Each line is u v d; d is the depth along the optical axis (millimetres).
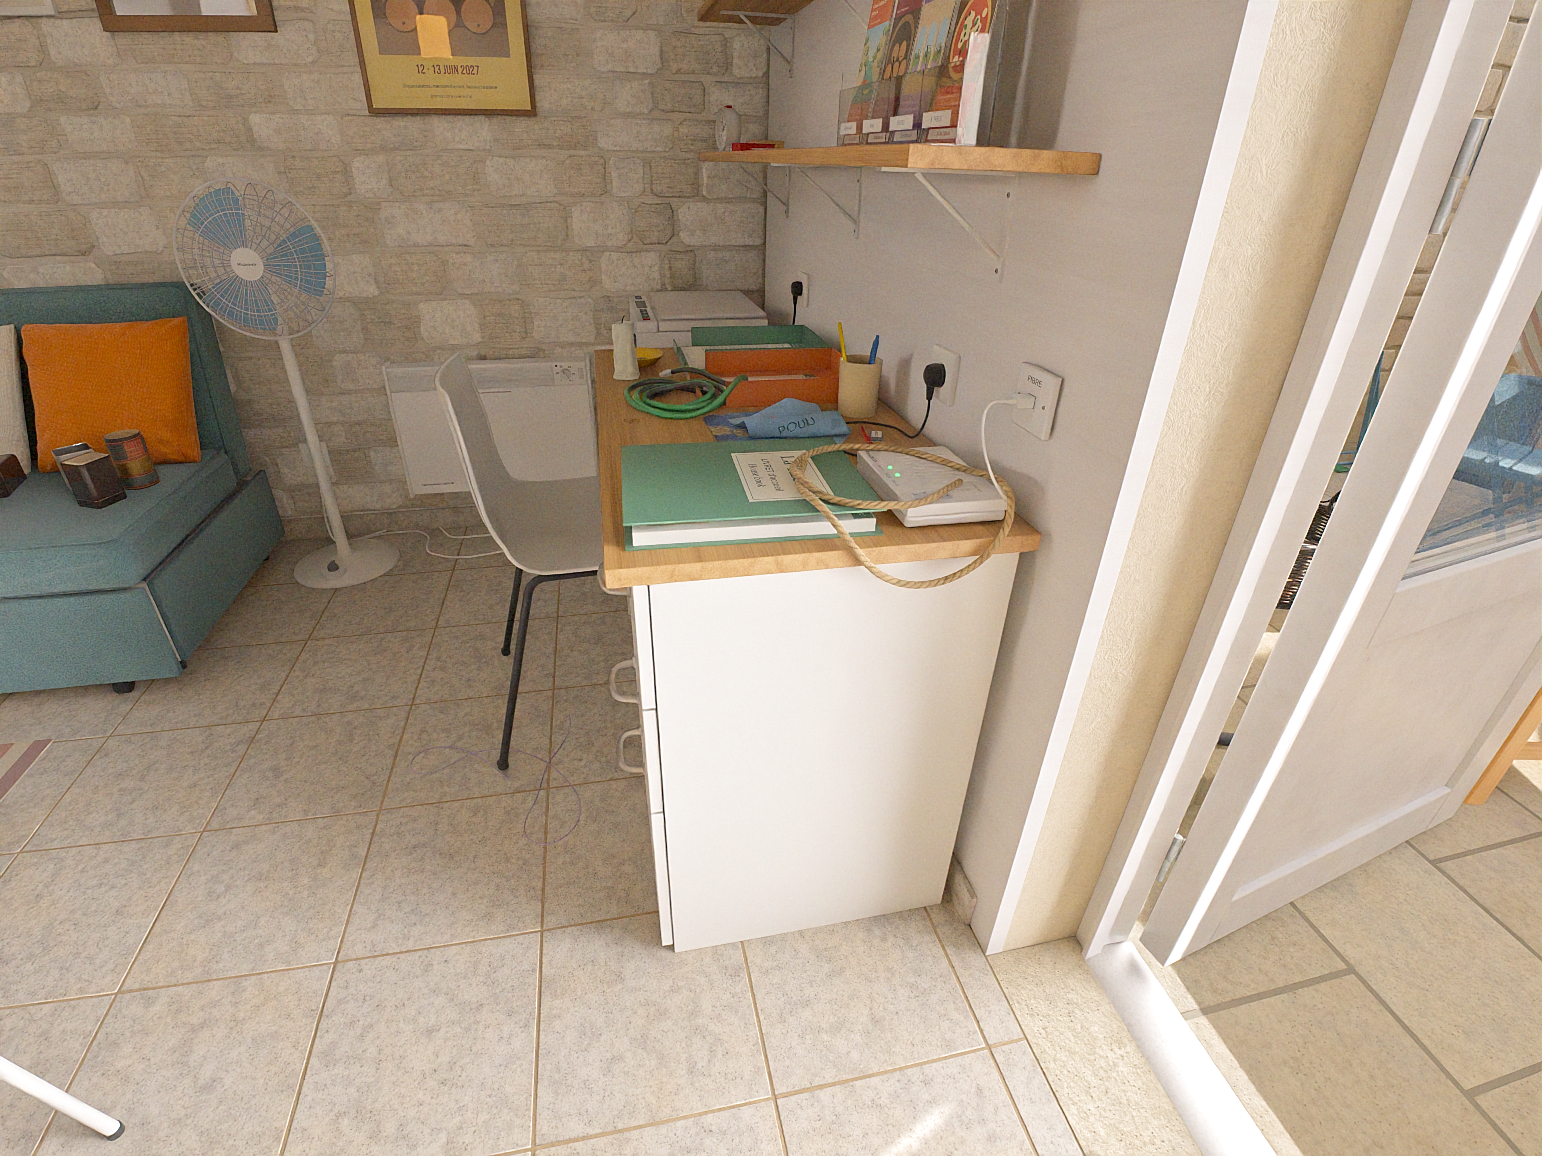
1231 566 864
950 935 1250
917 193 1224
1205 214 661
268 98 1889
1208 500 831
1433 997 1149
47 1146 923
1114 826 1112
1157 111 689
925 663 1009
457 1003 1126
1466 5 571
